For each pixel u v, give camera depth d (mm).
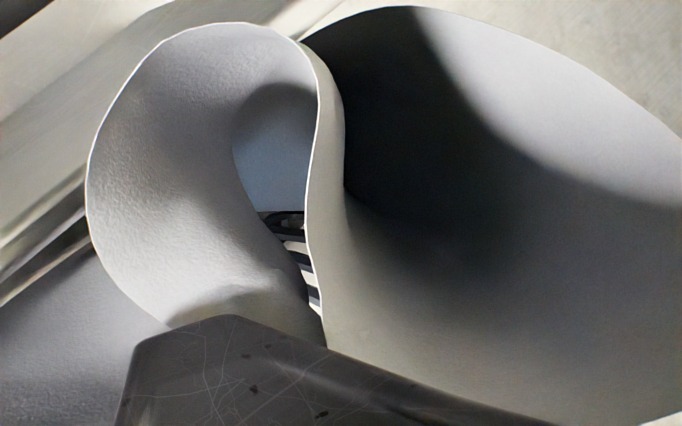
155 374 148
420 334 180
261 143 245
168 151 175
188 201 171
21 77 275
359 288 176
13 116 266
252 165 252
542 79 180
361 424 128
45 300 265
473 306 192
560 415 146
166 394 144
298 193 257
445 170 232
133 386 148
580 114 177
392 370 152
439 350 174
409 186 249
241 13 213
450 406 121
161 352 151
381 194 257
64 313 254
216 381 142
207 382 143
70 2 281
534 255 195
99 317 244
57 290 265
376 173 260
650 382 144
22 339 255
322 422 130
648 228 167
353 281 174
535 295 183
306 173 250
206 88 183
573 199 184
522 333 175
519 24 351
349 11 327
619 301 165
